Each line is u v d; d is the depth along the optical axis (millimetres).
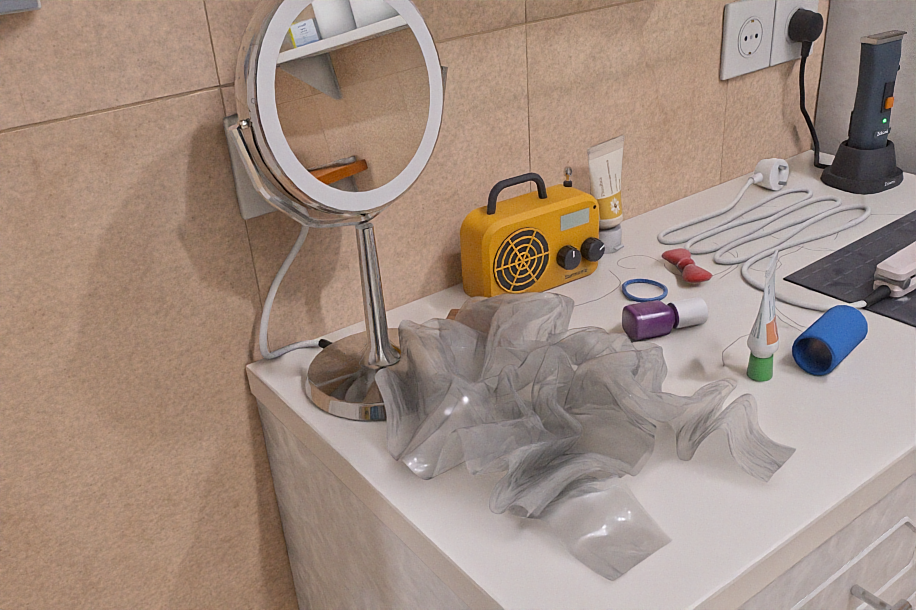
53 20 582
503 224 781
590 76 888
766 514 552
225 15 648
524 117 854
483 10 783
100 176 634
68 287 647
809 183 1053
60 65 593
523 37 820
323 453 663
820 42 1102
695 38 962
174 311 704
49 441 679
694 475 590
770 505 559
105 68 611
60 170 616
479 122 823
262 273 740
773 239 917
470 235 794
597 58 885
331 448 646
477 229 787
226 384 756
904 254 793
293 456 741
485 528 557
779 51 1045
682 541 536
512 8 801
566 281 849
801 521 544
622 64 909
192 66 646
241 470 796
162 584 787
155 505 755
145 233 668
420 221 821
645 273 865
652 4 905
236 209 706
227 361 749
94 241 647
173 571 789
